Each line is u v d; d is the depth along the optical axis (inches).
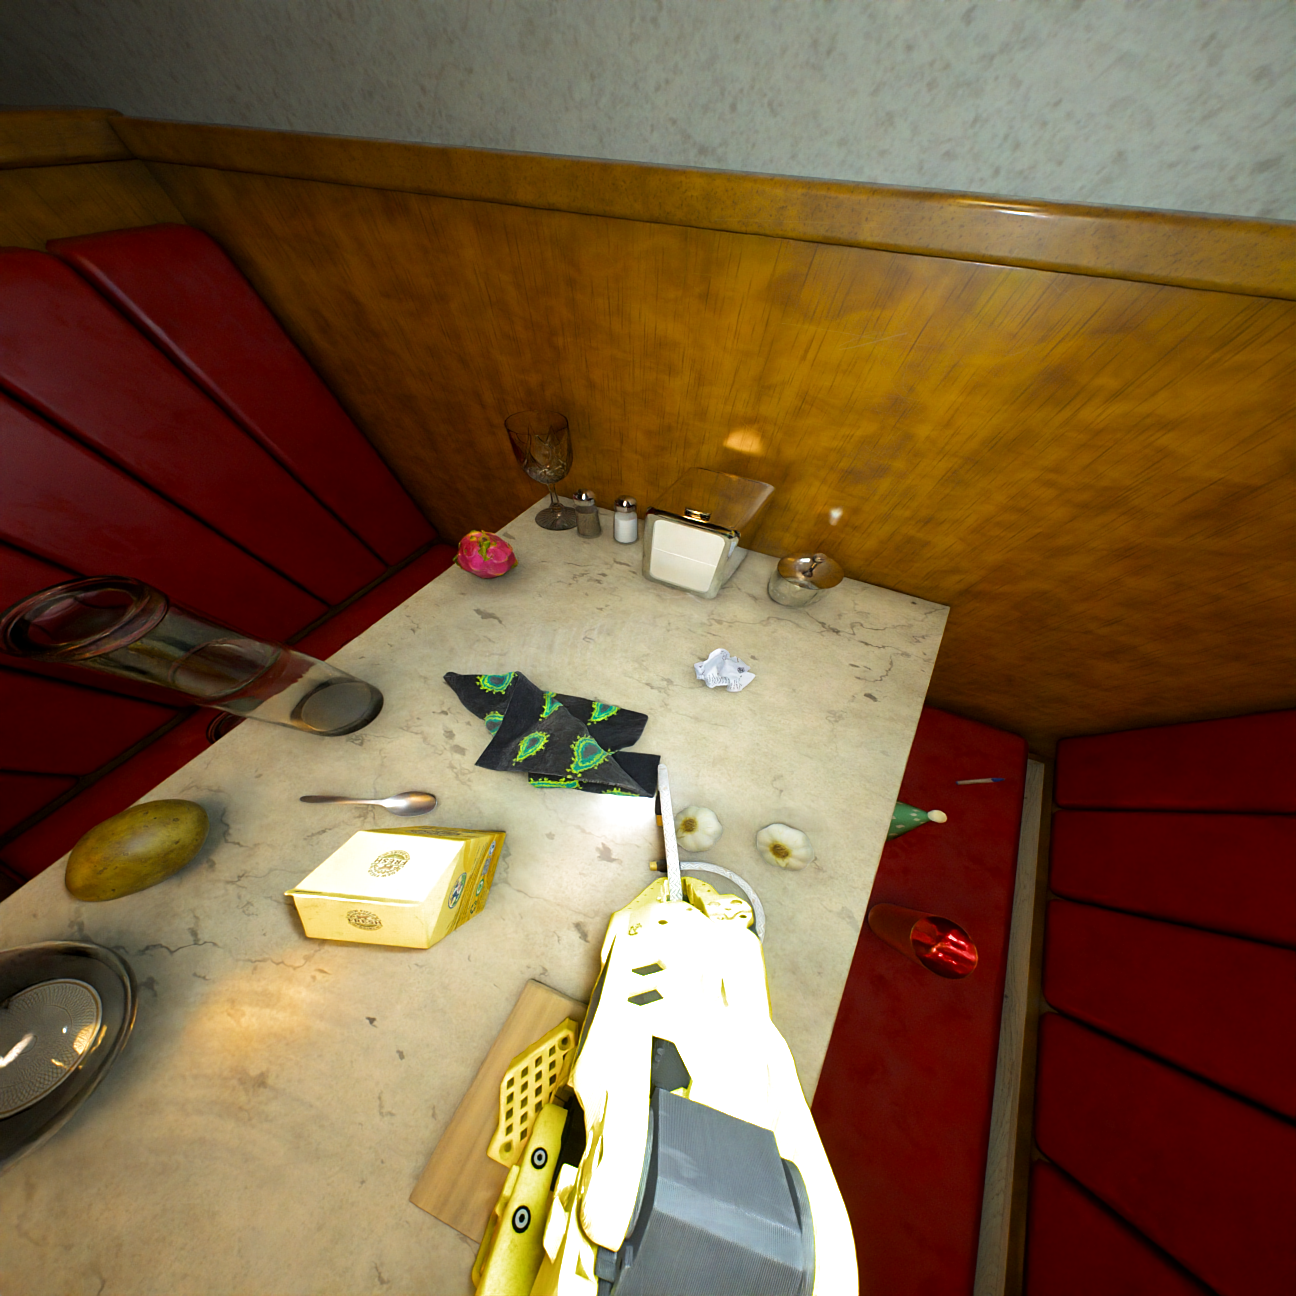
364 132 13.60
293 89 13.33
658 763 15.82
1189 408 11.30
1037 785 30.10
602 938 12.76
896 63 8.79
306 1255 9.27
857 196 10.01
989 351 11.88
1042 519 15.50
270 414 23.29
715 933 5.92
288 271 19.02
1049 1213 15.48
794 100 9.72
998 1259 17.93
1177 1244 12.85
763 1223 2.87
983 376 12.44
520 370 18.81
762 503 17.00
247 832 14.27
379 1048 11.23
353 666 18.24
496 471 26.33
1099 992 18.00
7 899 13.00
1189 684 19.61
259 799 14.91
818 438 16.14
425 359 20.45
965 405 13.27
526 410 20.80
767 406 15.82
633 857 14.09
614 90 10.68
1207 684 19.19
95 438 18.59
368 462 29.18
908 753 16.49
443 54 11.32
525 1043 11.09
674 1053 4.37
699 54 9.67
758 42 9.23
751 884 13.70
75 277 16.21
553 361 17.74
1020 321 11.10
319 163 14.08
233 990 11.86
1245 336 9.83
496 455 24.90
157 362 18.94
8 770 22.13
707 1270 2.76
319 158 13.94
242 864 13.70
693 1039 4.28
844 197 10.10
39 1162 9.96
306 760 15.77
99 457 19.01
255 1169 9.97
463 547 18.58
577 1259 3.08
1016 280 10.48
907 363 12.89
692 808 14.25
